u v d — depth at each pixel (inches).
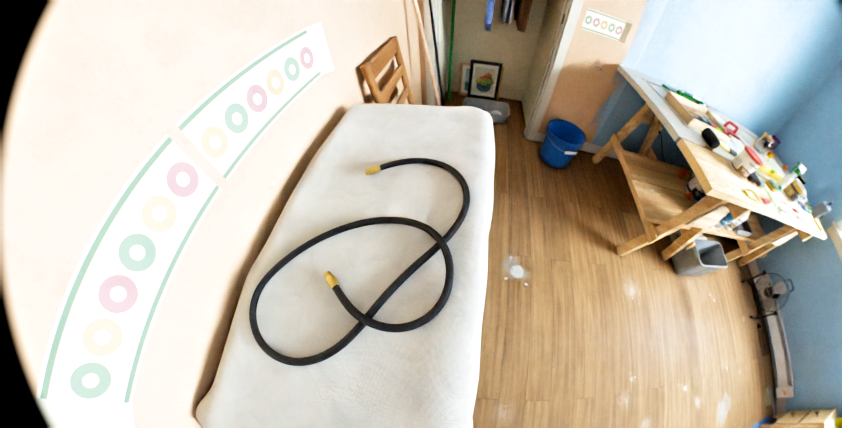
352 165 18.12
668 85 40.33
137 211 5.70
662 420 26.38
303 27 14.42
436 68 54.58
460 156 18.67
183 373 7.36
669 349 34.72
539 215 54.03
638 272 45.55
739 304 37.43
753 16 16.32
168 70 5.78
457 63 74.27
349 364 10.41
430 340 11.08
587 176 62.00
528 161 64.09
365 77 25.62
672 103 32.44
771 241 28.99
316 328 11.31
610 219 53.86
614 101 51.10
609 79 46.42
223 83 9.40
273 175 15.94
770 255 35.55
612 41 38.22
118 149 4.36
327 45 18.41
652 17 29.96
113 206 4.43
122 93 3.89
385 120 21.47
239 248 13.10
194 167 8.86
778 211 18.73
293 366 9.97
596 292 43.43
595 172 63.15
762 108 30.80
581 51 42.77
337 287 12.14
